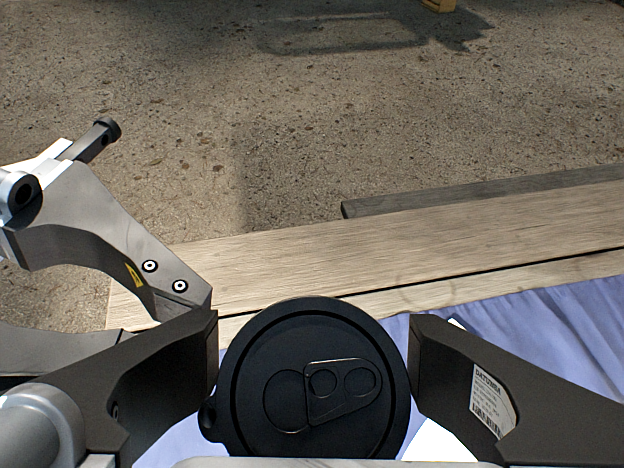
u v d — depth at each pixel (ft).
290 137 7.373
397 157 7.005
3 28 10.612
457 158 7.011
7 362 0.416
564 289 2.024
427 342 0.428
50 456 0.225
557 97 8.534
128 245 0.530
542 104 8.325
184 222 5.840
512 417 0.308
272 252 2.165
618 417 0.290
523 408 0.300
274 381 0.435
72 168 0.588
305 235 2.253
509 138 7.456
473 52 10.012
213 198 6.216
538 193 2.527
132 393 0.354
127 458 0.260
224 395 0.417
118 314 1.892
